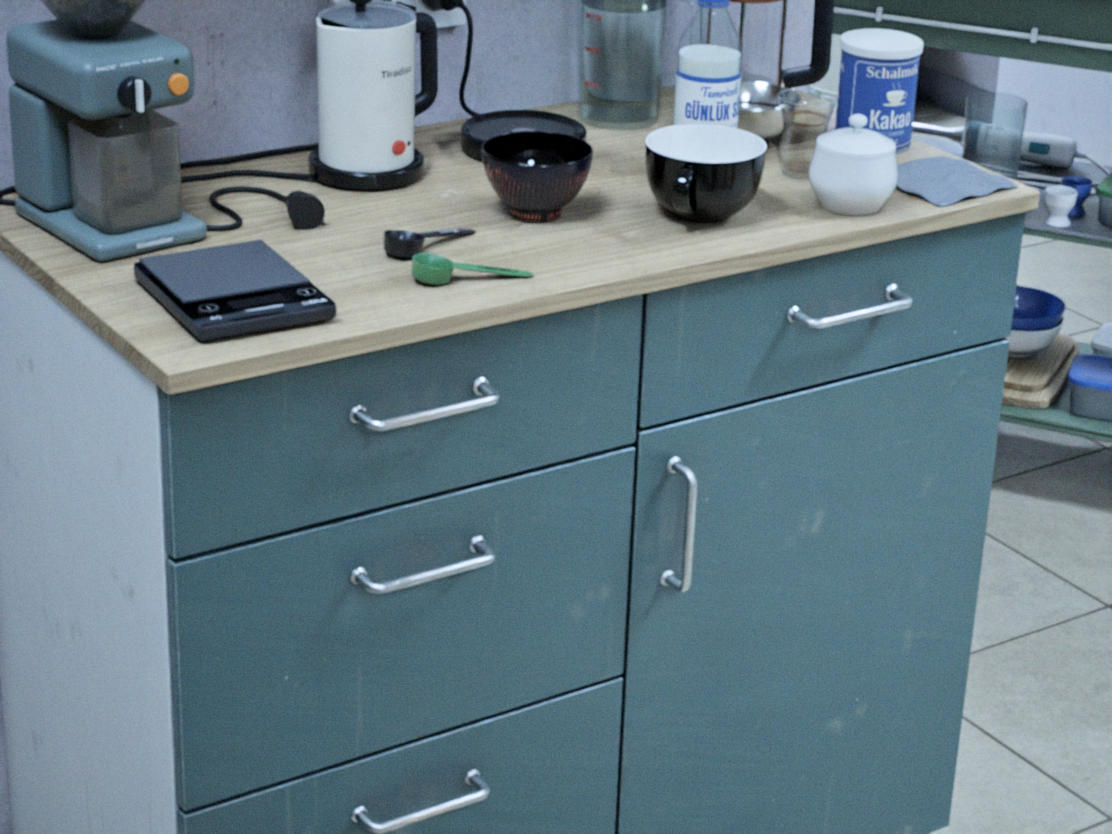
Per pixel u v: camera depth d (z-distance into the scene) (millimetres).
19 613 2419
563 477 2224
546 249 2218
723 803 2529
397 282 2127
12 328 2247
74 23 2131
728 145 2342
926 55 5804
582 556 2276
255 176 2384
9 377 2286
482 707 2277
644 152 2499
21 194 2234
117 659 2185
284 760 2163
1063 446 3983
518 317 2105
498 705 2288
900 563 2543
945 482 2534
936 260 2396
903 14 3535
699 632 2408
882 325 2388
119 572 2130
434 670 2225
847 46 2487
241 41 2406
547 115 2536
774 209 2345
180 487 1986
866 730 2617
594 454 2243
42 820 2502
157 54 2118
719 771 2506
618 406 2229
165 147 2403
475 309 2077
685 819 2504
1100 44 3427
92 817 2350
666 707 2422
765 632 2464
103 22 2131
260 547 2057
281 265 2090
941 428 2497
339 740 2191
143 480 2028
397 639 2184
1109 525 3715
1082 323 4503
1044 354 3861
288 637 2112
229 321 2021
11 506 2367
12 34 2169
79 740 2335
